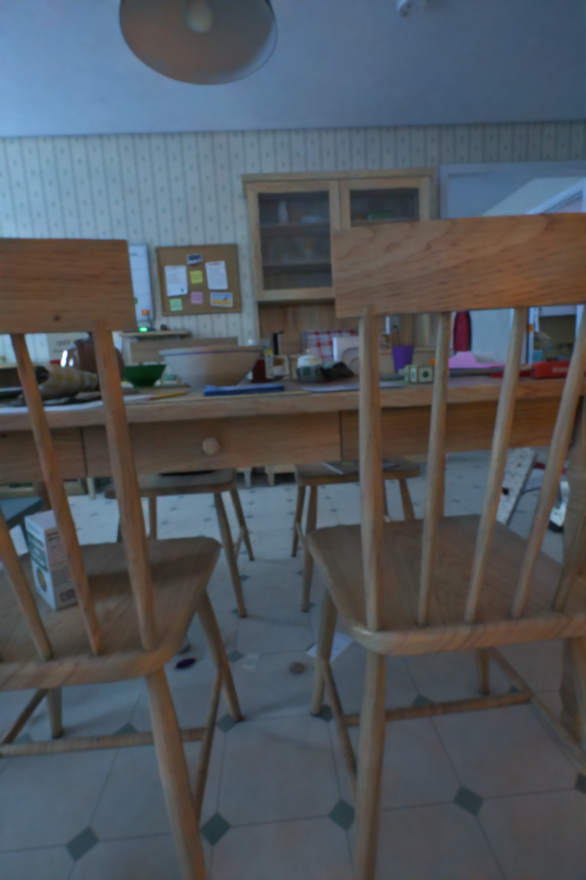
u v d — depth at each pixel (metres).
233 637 1.299
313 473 1.388
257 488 2.871
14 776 0.884
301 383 1.103
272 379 1.243
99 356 0.408
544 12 2.039
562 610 0.583
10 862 0.727
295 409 0.678
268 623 1.359
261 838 0.742
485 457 3.369
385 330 3.160
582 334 0.425
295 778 0.846
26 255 0.377
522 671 1.094
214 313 3.077
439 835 0.730
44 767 0.901
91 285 0.393
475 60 2.345
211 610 0.900
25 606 0.500
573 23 2.119
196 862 0.578
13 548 0.473
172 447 0.738
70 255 0.385
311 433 0.749
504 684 1.055
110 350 0.409
